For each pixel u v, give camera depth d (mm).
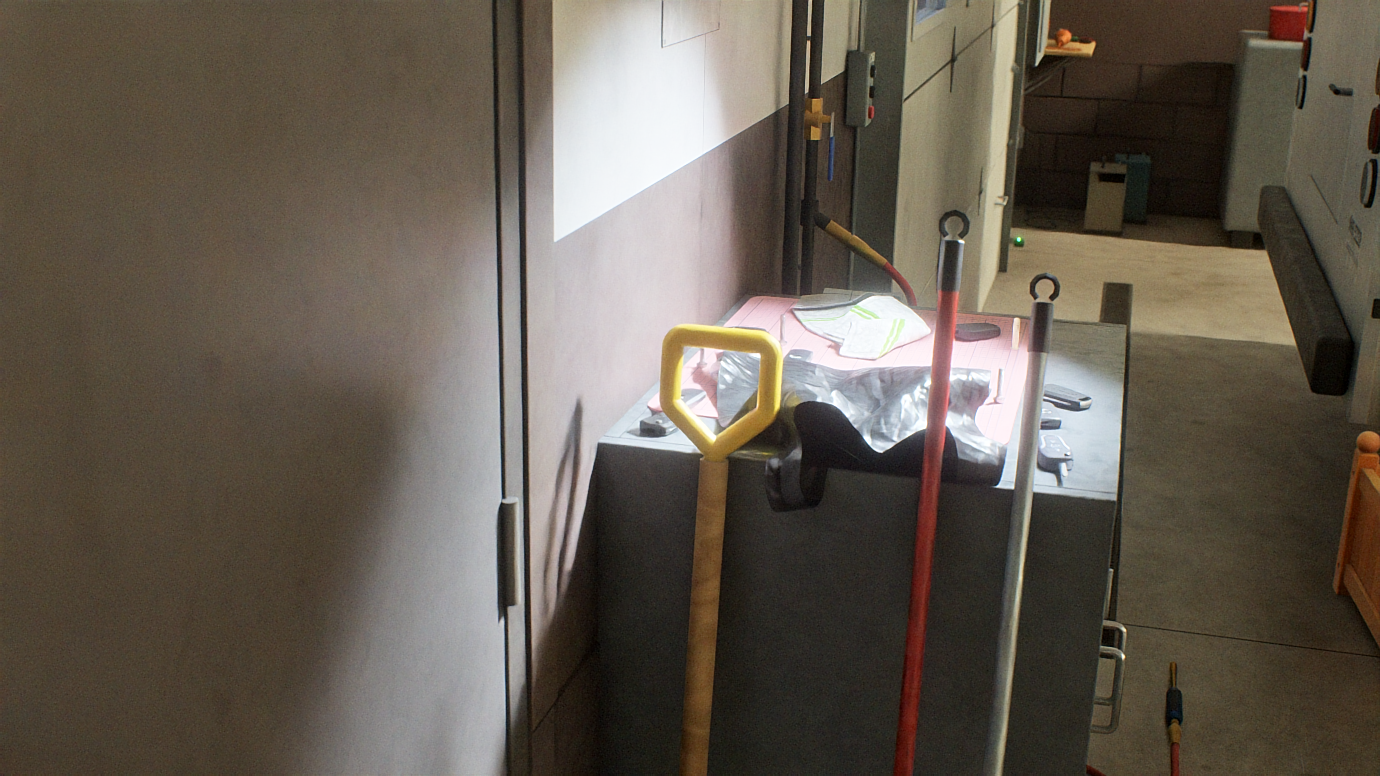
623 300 1917
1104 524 1738
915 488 1785
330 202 1184
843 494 1811
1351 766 3237
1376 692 3541
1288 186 6111
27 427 872
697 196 2202
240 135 1054
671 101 2030
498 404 1559
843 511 1817
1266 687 3556
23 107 841
